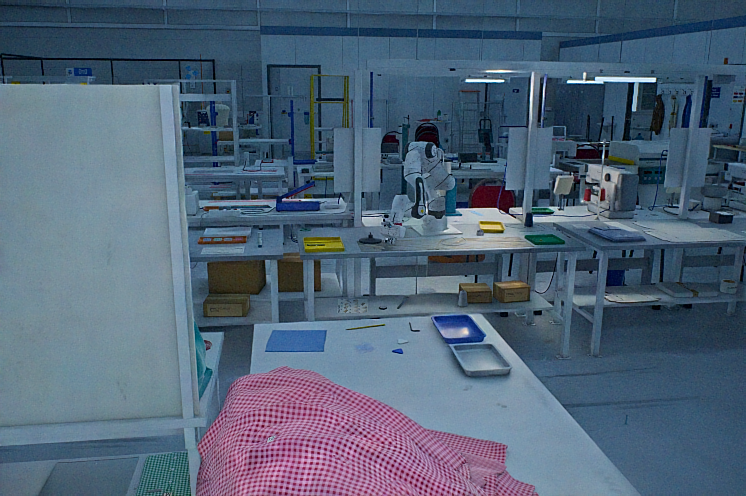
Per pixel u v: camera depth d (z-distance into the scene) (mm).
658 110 12914
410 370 2267
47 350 1833
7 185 1710
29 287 1783
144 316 1851
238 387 1532
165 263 1822
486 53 14225
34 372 1843
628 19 17373
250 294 4906
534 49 14358
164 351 1885
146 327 1859
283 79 16703
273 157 14202
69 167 1722
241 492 1231
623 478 1651
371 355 2390
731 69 4808
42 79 11214
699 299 4716
